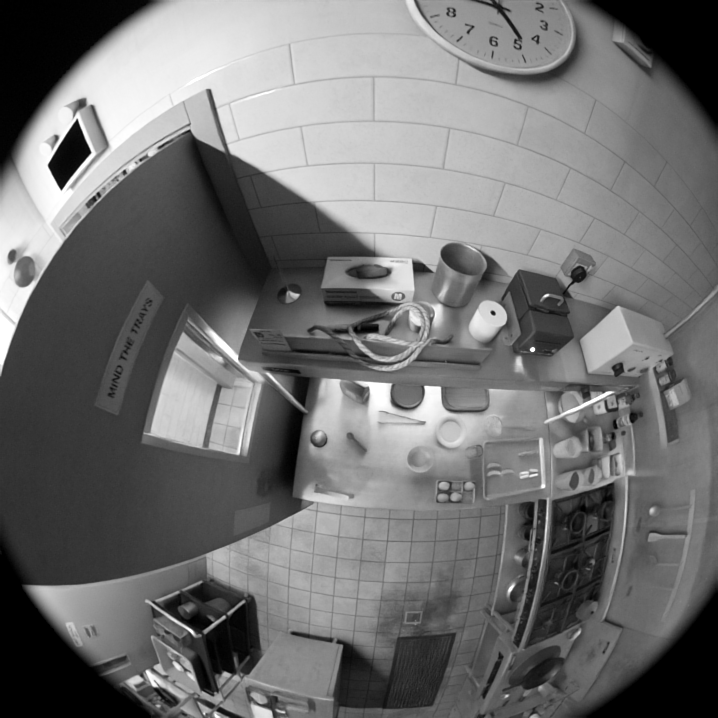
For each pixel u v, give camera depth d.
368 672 0.908
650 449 0.748
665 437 0.544
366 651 1.062
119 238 0.231
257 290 0.808
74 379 0.175
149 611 0.500
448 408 1.178
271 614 1.223
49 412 0.116
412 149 0.375
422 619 1.235
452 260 0.630
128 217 0.235
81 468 0.162
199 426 1.813
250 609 1.221
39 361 0.102
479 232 0.544
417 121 0.316
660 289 0.464
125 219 0.229
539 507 1.083
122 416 0.280
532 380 0.542
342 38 0.154
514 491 0.981
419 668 0.914
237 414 2.078
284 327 0.616
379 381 0.614
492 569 1.416
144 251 0.301
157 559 0.267
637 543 0.546
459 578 1.412
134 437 0.305
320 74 0.226
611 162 0.232
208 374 1.842
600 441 0.967
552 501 1.000
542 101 0.197
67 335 0.158
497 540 1.542
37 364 0.098
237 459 0.707
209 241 0.499
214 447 1.928
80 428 0.178
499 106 0.244
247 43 0.126
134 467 0.291
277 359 0.576
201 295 0.512
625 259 0.448
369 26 0.129
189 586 1.009
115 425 0.260
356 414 1.190
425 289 0.666
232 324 0.675
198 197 0.408
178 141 0.267
